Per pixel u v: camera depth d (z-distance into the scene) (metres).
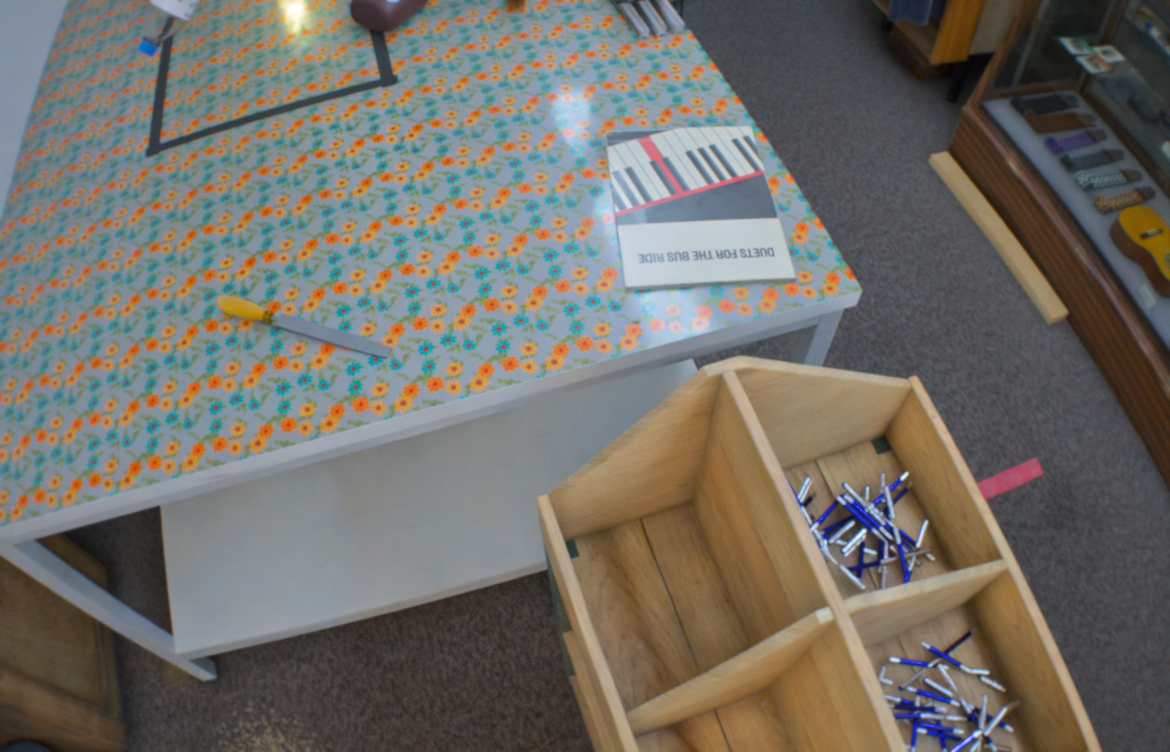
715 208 1.166
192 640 1.477
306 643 1.710
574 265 1.121
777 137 2.541
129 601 1.742
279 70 1.382
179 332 1.071
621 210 1.163
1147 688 1.587
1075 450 1.941
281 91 1.347
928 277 2.242
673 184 1.191
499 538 1.606
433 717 1.631
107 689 1.492
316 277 1.117
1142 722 1.543
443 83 1.338
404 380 1.027
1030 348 2.113
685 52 1.379
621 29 1.417
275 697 1.641
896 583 1.006
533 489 1.661
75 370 1.040
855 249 2.293
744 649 0.968
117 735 1.452
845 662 0.675
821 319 1.149
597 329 1.066
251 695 1.640
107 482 0.947
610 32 1.412
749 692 0.898
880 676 0.927
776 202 1.184
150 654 1.676
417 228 1.161
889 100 2.663
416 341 1.058
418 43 1.406
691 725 0.919
